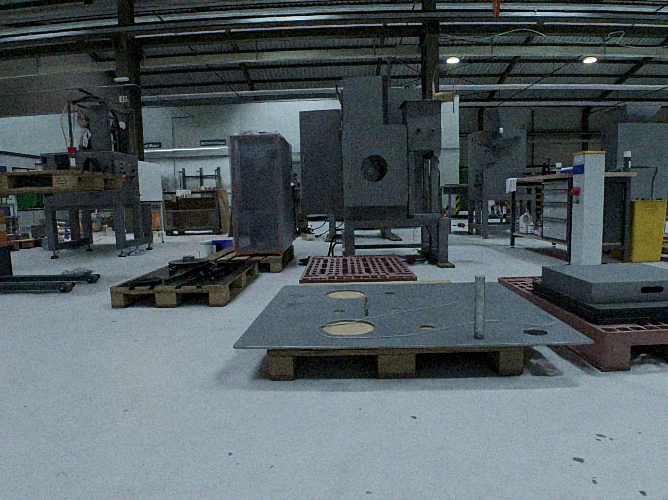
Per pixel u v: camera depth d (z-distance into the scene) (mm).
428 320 1854
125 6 10050
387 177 4101
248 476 1062
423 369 1718
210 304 2840
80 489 1004
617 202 4067
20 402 1467
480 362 1768
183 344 2095
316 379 1652
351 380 1634
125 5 10047
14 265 5138
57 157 5382
